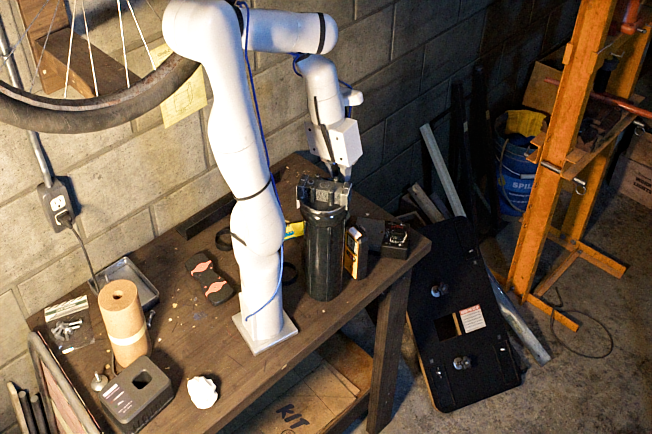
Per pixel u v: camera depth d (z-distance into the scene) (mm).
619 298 2377
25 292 1447
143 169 1527
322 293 1409
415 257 1534
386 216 1641
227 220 1684
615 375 2126
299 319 1405
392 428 2059
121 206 1531
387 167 2338
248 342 1355
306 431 1799
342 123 1226
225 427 1832
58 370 1286
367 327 2385
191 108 1541
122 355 1314
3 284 1395
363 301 1441
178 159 1591
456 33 2252
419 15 2039
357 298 1437
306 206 1263
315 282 1395
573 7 2876
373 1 1843
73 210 1443
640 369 2133
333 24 1107
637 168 2718
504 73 2673
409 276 1636
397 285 1608
